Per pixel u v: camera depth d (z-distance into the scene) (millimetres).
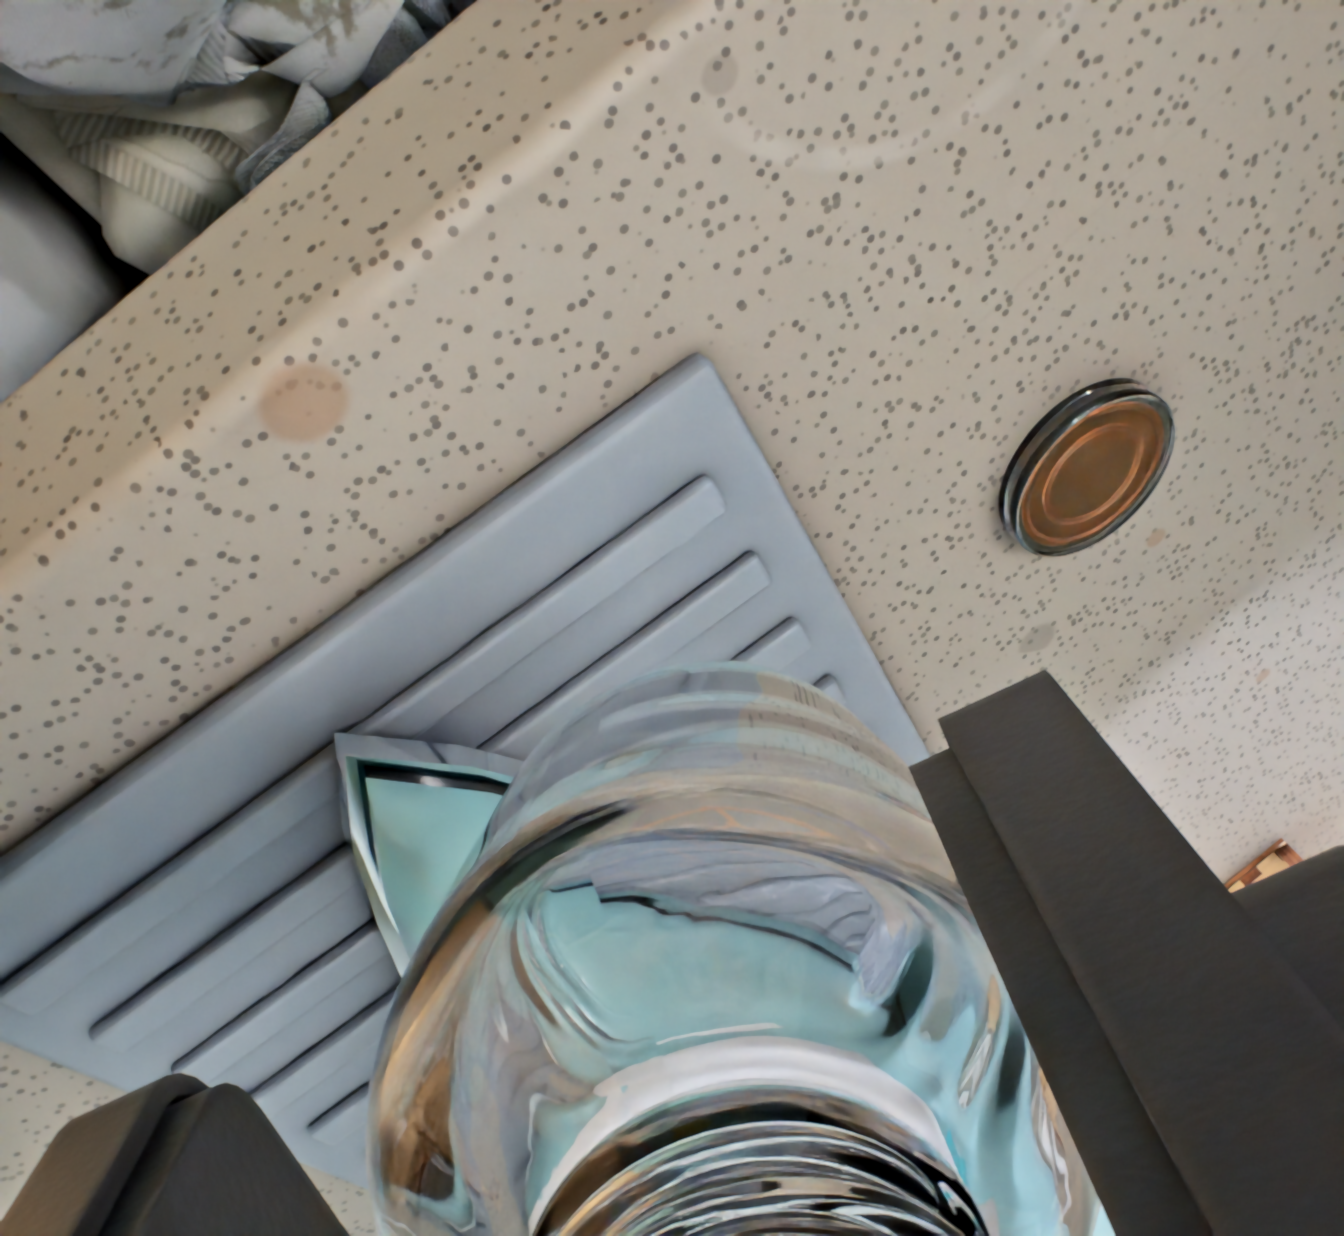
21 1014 240
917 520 272
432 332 199
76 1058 254
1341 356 301
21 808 219
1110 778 54
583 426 221
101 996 246
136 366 201
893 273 230
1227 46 231
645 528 230
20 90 653
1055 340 257
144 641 210
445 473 215
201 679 219
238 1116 70
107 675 211
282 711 224
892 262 228
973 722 64
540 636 235
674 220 205
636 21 189
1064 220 239
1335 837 475
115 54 594
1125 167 238
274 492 203
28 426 206
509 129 190
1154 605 330
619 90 189
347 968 267
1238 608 349
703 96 194
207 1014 262
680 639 251
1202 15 225
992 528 284
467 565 222
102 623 204
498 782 242
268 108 727
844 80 203
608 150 193
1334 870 58
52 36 573
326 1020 280
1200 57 230
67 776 219
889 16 199
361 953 266
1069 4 212
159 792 223
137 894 232
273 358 192
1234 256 265
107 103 721
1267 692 384
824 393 240
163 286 207
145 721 219
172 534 200
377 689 230
